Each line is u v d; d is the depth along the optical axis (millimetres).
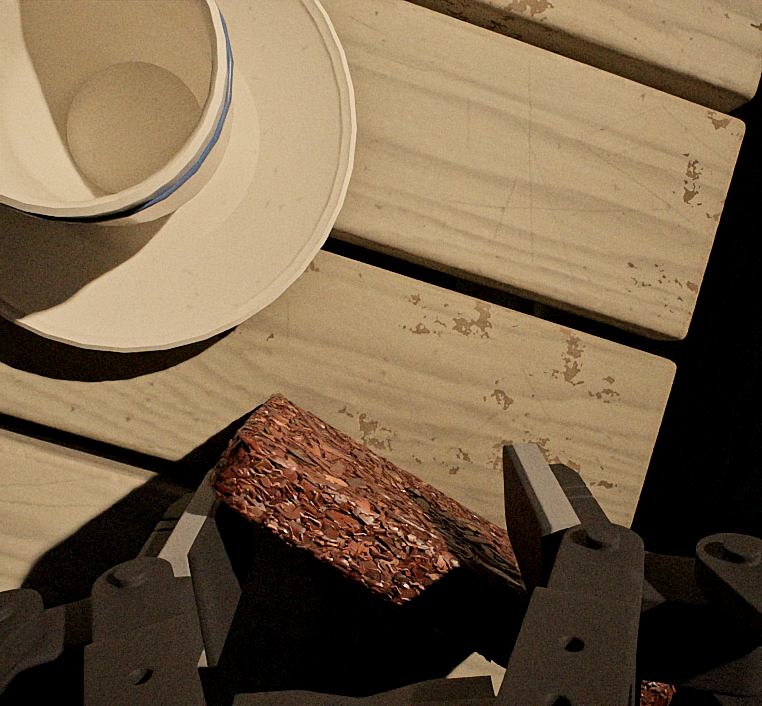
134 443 187
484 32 194
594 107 197
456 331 194
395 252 197
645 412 200
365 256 909
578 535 102
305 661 192
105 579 102
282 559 191
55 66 167
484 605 120
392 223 192
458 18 206
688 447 474
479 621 119
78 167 176
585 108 196
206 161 146
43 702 95
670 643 94
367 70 191
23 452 185
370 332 192
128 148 177
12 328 184
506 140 195
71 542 186
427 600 119
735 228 474
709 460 475
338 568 117
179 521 120
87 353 186
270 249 178
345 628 193
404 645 195
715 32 199
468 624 120
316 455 135
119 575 100
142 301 176
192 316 174
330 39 174
